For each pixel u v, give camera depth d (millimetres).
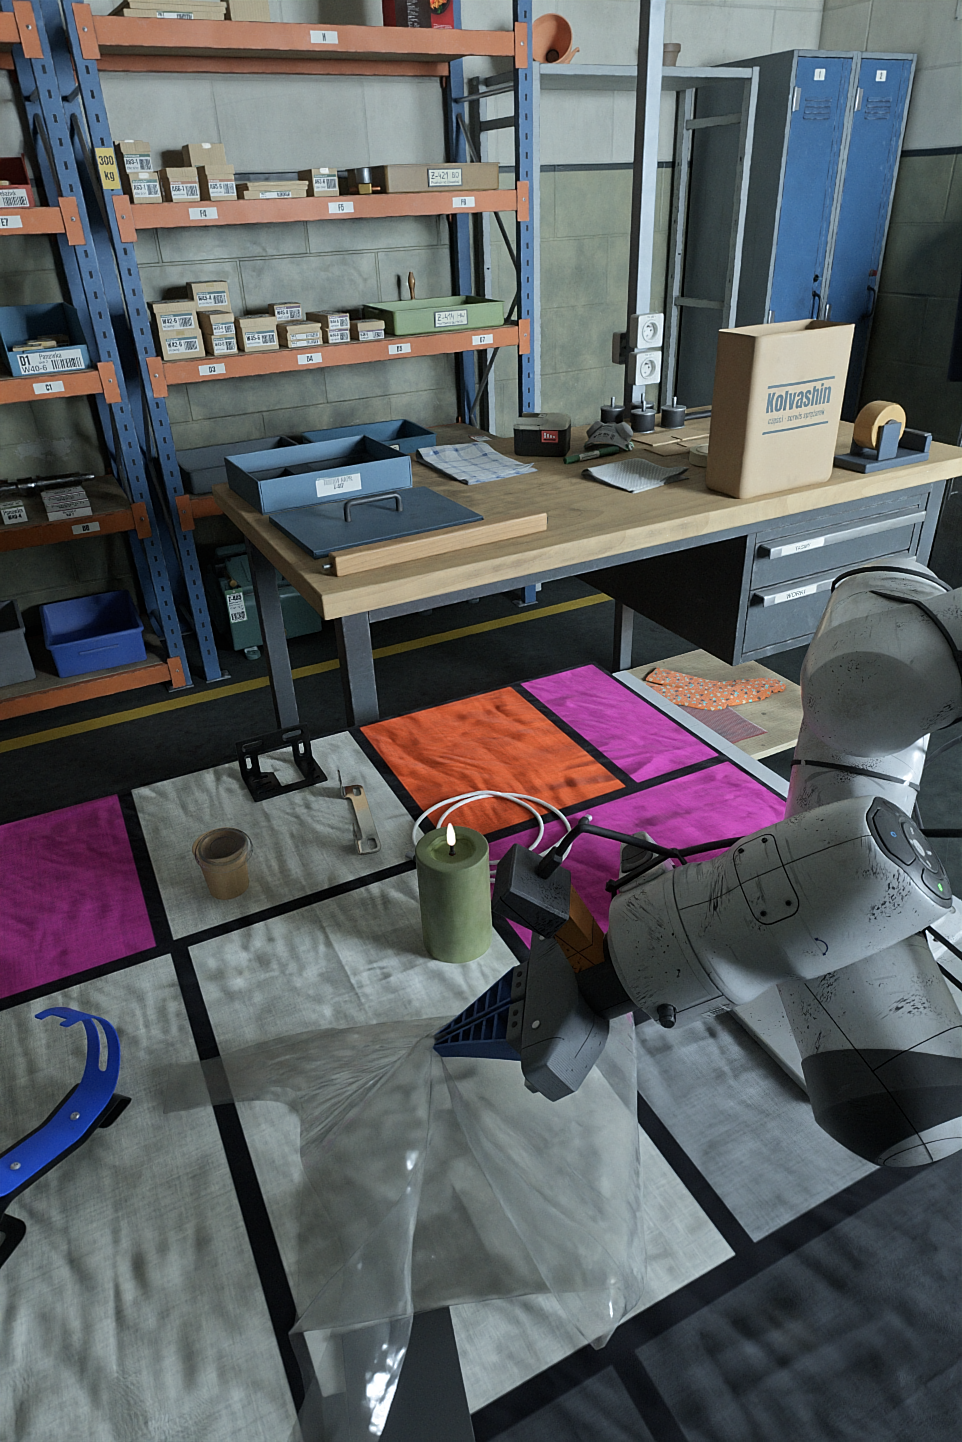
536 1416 589
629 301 2172
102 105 2258
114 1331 644
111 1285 671
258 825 1165
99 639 2886
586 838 1116
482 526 1468
